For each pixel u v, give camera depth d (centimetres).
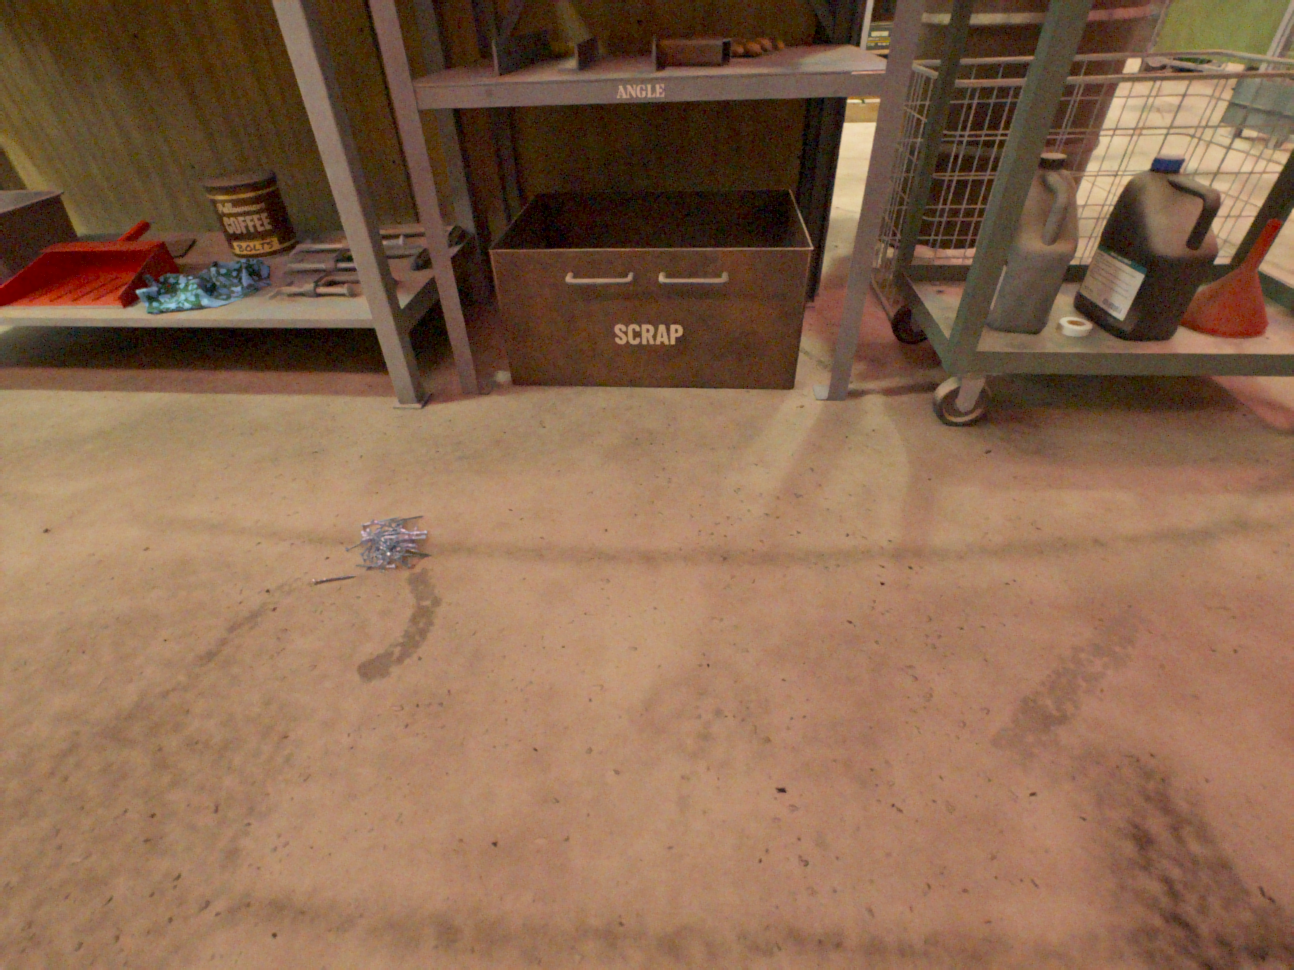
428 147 157.5
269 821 66.3
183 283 131.7
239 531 103.5
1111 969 53.8
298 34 92.5
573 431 123.5
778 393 132.0
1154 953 54.6
